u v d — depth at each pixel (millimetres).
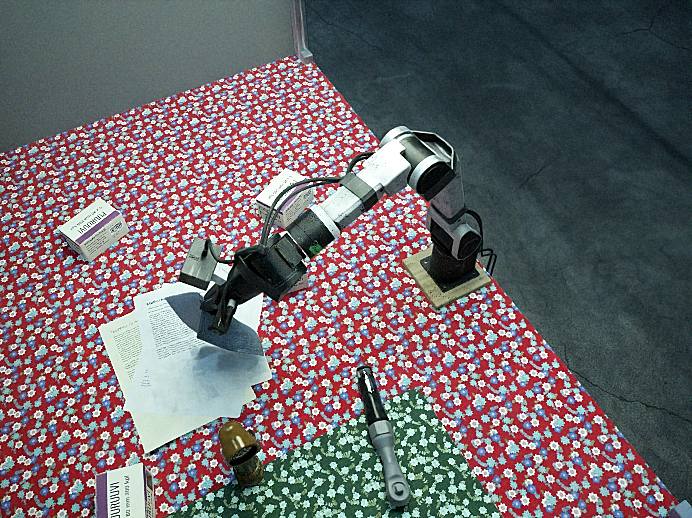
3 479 1039
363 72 2931
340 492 1010
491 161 2554
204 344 1179
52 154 1511
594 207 2390
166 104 1613
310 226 853
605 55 2959
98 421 1096
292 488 1015
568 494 1000
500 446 1050
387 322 1201
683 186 2442
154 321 1213
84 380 1144
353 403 1103
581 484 1009
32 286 1276
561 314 2107
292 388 1124
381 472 1027
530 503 993
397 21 3176
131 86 1557
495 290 1239
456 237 1093
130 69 1523
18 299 1257
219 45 1593
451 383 1121
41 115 1498
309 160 1475
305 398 1111
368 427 1074
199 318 1087
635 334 2053
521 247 2283
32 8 1314
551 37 3057
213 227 1358
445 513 986
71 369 1159
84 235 1276
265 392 1120
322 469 1033
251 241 1331
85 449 1066
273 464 1040
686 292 2147
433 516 983
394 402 1100
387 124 2707
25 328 1215
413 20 3177
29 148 1526
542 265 2232
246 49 1640
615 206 2390
